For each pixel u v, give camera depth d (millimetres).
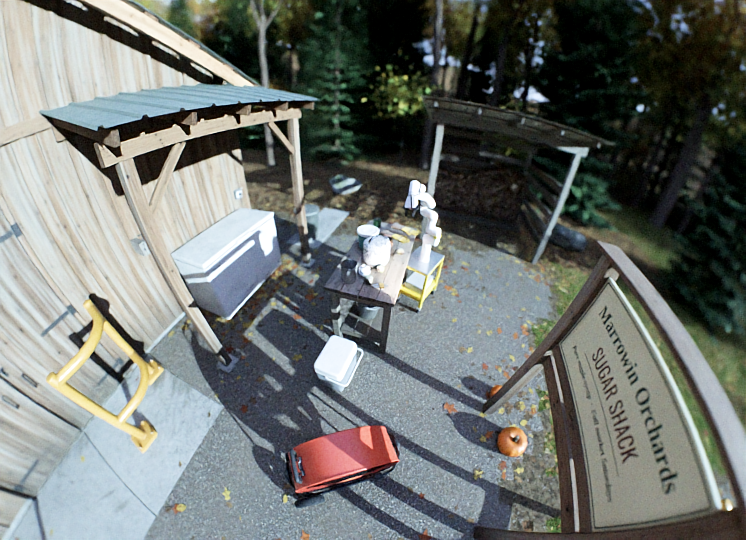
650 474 323
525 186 4591
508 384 1538
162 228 1976
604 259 838
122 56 976
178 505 953
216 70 1740
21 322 677
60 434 830
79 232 1128
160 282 2053
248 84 2221
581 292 979
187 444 1349
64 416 913
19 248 658
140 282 1793
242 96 1425
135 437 1217
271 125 1953
